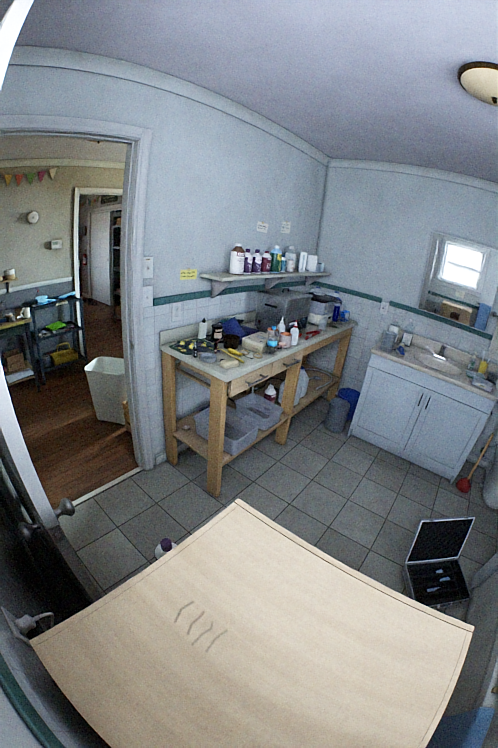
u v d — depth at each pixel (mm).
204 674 257
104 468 1986
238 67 926
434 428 2083
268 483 2060
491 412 1924
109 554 1395
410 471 2236
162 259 1556
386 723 177
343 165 2315
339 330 2459
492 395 1692
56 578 1173
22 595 530
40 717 126
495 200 1604
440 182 1851
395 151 1719
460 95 697
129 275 1456
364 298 2663
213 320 2036
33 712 125
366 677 249
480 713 348
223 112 1385
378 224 2342
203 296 1891
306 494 1987
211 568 411
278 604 362
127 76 882
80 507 1640
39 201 2399
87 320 4945
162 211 1426
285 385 2262
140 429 1879
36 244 2590
